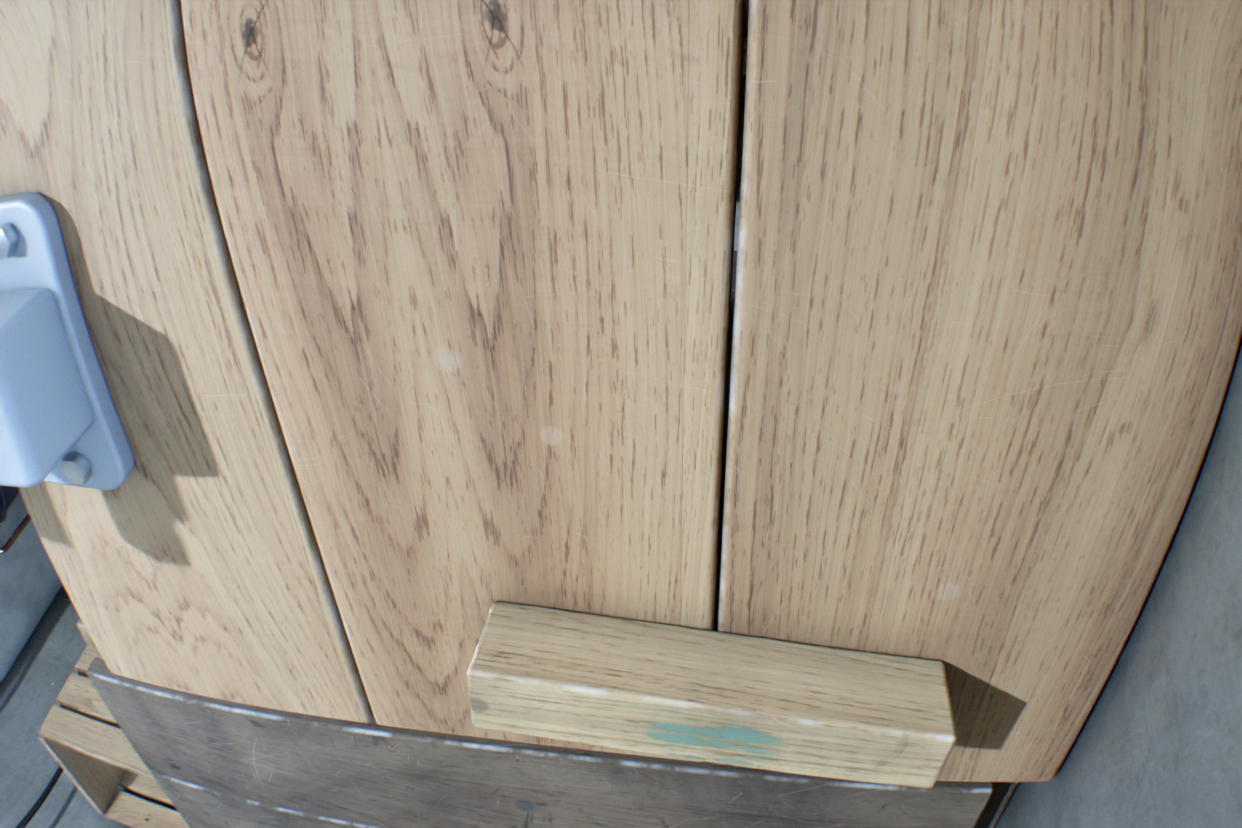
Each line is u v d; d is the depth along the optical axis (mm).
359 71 301
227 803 682
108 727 1219
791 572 409
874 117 285
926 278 315
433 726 526
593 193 315
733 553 408
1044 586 392
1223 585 315
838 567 403
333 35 294
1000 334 324
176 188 337
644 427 373
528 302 345
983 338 326
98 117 321
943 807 535
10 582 1658
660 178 308
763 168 301
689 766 547
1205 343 310
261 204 337
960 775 484
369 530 434
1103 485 356
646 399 364
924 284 317
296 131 317
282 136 319
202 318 373
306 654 503
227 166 329
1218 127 261
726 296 332
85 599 515
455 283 345
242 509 439
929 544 387
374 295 354
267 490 428
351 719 535
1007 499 367
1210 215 281
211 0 289
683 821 581
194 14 293
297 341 373
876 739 395
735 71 284
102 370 399
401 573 449
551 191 317
